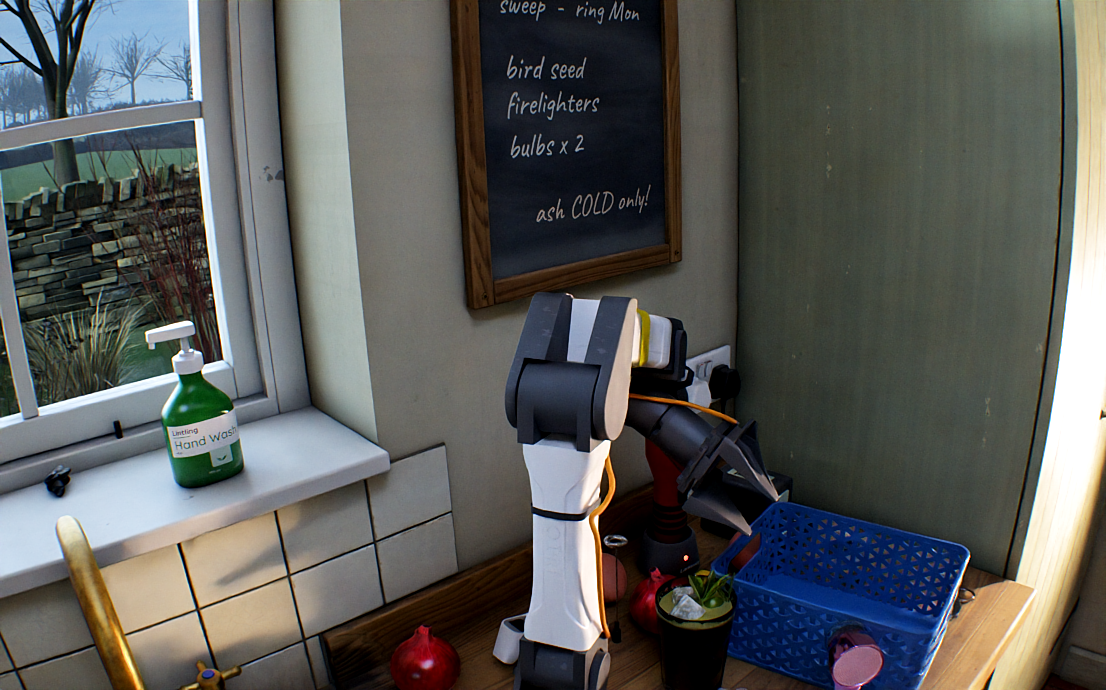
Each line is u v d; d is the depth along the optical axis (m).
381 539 0.878
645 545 1.064
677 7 1.014
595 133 0.971
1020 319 0.903
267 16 0.839
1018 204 0.873
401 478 0.879
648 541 1.059
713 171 1.155
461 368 0.916
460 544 0.965
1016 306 0.904
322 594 0.833
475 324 0.918
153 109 0.794
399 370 0.860
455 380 0.914
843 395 1.136
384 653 0.892
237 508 0.726
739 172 1.191
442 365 0.897
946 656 0.833
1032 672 1.453
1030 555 1.003
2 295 0.714
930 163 0.953
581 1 0.915
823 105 1.054
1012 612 0.891
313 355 0.946
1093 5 0.838
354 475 0.811
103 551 0.637
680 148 1.068
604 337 0.665
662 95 1.038
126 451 0.825
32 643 0.610
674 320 0.874
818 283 1.129
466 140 0.838
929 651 0.737
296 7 0.800
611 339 0.662
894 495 1.099
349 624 0.862
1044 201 0.845
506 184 0.896
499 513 0.999
